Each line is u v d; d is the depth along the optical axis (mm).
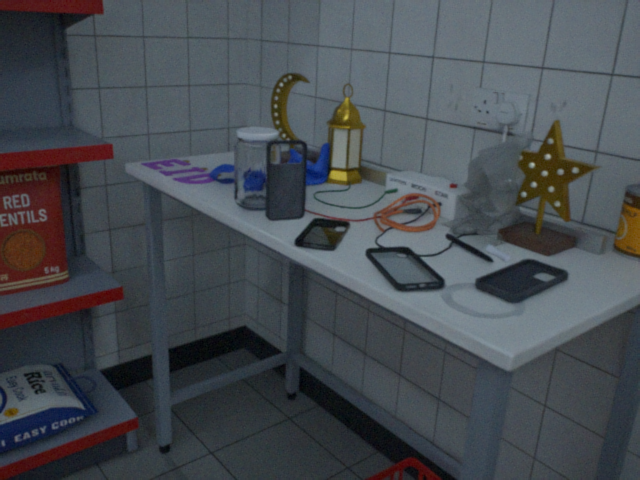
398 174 1370
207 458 1878
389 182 1371
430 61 1514
